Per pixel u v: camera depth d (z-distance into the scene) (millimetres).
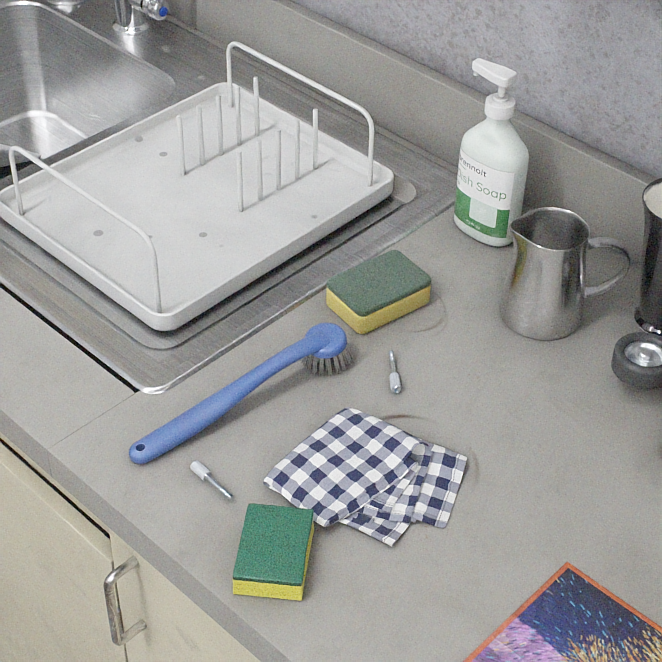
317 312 1333
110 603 1231
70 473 1166
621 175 1364
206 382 1251
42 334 1300
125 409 1221
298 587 1046
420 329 1316
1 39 1845
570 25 1345
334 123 1604
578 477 1166
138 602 1282
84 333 1296
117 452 1179
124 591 1296
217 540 1104
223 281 1332
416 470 1153
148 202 1468
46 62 1878
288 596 1055
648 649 1027
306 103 1638
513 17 1395
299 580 1045
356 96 1609
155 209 1458
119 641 1272
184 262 1387
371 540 1107
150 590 1243
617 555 1100
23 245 1416
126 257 1392
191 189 1488
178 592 1195
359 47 1563
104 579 1321
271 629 1036
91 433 1197
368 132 1587
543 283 1266
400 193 1497
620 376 1228
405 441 1157
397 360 1280
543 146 1424
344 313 1314
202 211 1456
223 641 1173
